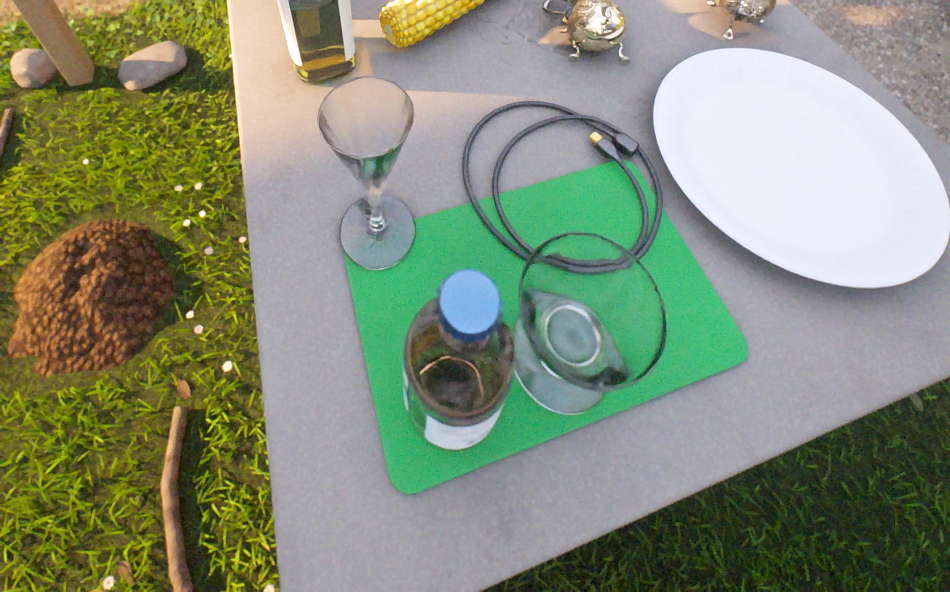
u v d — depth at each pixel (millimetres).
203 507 979
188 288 1234
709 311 414
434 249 444
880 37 1781
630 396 376
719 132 524
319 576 317
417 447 356
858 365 393
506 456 353
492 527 332
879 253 439
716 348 397
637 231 456
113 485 999
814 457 1036
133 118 1544
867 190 484
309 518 334
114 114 1553
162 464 1020
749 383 384
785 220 464
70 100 1584
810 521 974
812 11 1861
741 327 409
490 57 589
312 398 376
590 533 331
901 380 386
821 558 941
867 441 1054
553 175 493
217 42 1730
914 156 490
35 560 930
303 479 346
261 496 990
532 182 488
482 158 504
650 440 362
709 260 443
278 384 381
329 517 334
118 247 1238
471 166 499
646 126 530
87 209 1359
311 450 356
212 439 1041
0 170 1430
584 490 344
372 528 331
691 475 349
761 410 373
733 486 1004
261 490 992
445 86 561
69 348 1128
